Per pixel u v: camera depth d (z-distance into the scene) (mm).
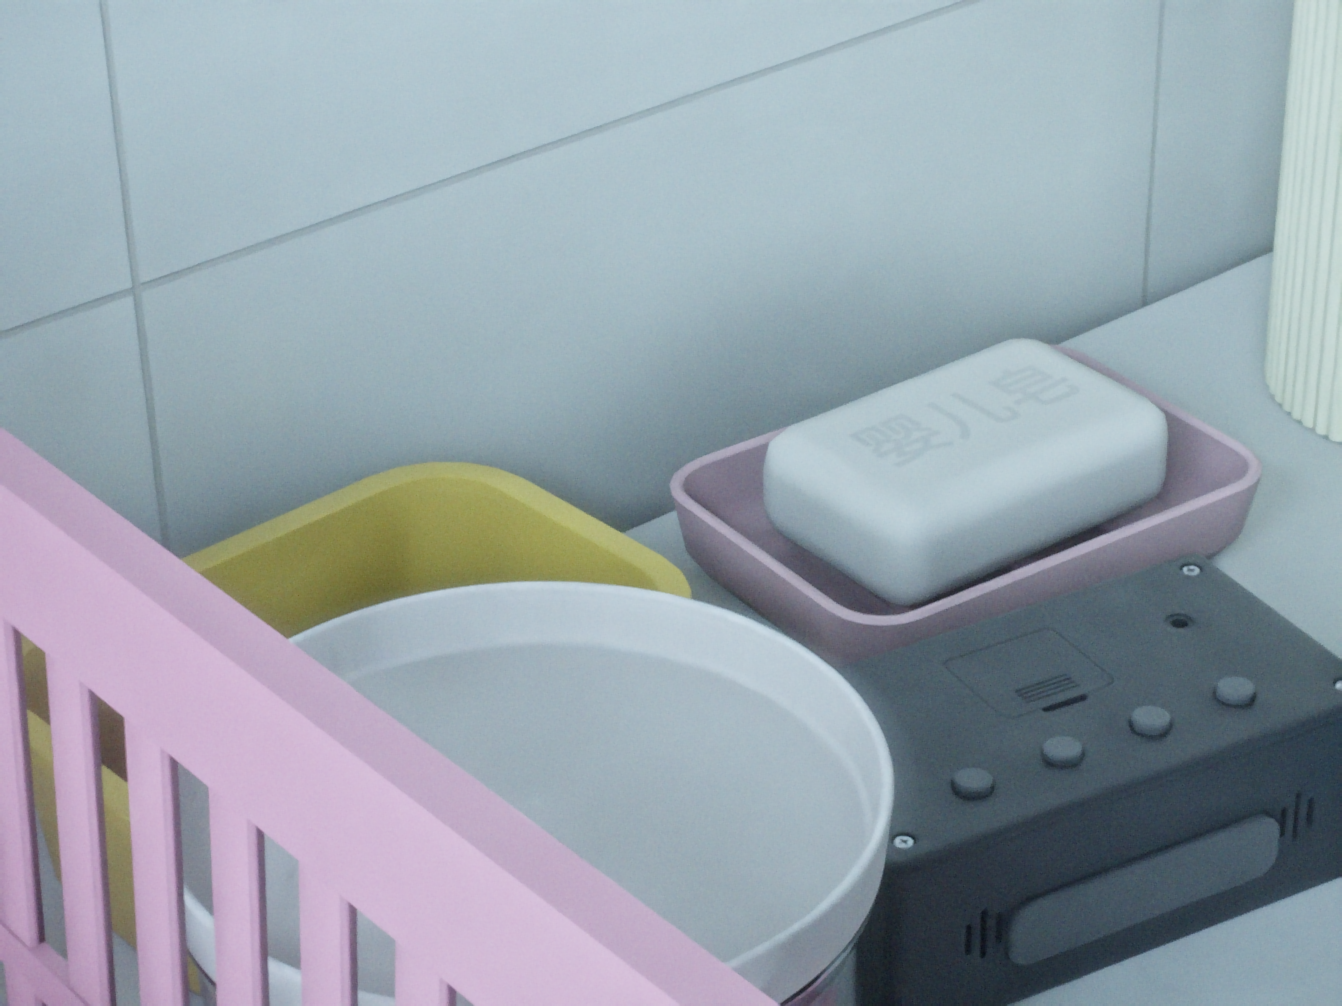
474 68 683
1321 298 775
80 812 451
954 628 693
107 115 628
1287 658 628
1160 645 633
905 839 580
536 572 676
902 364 809
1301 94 763
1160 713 609
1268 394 810
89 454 657
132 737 431
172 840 433
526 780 518
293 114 657
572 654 549
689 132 731
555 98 701
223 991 431
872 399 735
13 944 483
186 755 420
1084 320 850
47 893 642
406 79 673
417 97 676
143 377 659
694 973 347
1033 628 639
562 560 668
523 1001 369
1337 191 758
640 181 727
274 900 492
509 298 715
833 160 765
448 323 706
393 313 695
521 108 696
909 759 601
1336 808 626
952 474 705
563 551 667
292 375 684
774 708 534
